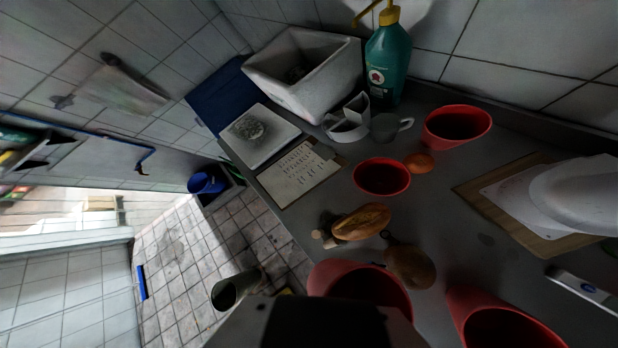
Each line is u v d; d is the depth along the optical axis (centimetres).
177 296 141.4
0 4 56.1
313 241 39.8
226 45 98.5
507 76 28.2
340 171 44.4
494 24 23.8
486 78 30.6
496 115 34.2
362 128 40.9
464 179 34.3
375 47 30.4
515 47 24.4
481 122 30.4
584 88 23.4
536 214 23.7
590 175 20.5
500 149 34.2
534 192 23.6
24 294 121.1
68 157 98.2
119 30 73.4
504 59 26.5
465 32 26.8
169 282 149.5
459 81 34.5
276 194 47.9
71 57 72.1
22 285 123.6
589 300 22.9
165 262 159.9
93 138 97.7
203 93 97.7
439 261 30.8
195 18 83.1
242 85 87.0
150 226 187.0
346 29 42.3
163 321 136.9
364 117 37.0
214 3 82.7
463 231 31.3
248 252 134.6
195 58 95.3
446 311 28.1
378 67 33.8
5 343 102.9
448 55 31.5
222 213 159.1
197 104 95.7
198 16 83.2
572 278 23.9
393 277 17.9
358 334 8.0
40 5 59.9
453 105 31.7
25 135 78.8
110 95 83.1
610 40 18.7
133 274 168.1
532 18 21.0
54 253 146.7
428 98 42.4
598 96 23.1
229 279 103.4
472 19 24.9
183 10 79.0
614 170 21.8
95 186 120.8
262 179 51.7
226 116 80.6
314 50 48.9
